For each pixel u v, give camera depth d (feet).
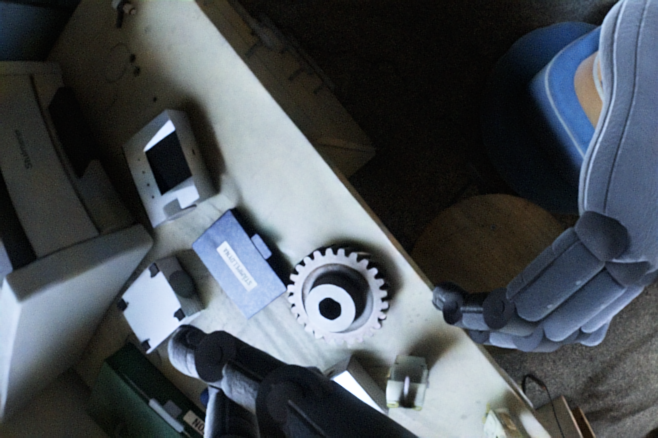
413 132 3.253
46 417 1.138
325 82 2.069
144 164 0.937
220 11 1.294
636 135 0.313
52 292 0.677
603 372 4.335
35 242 0.633
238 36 1.318
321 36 2.840
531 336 0.483
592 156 0.342
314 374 0.308
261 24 1.538
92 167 0.928
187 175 0.975
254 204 1.133
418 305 1.287
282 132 1.044
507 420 1.341
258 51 1.482
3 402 0.691
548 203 3.049
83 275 0.802
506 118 2.684
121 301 1.129
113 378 1.182
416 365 1.219
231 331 1.321
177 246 1.179
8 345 0.581
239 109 1.003
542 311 0.415
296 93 1.649
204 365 0.328
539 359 4.234
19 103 0.568
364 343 1.344
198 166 1.017
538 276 0.395
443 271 2.157
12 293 0.518
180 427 1.280
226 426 0.303
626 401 4.537
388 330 1.324
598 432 4.740
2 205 0.510
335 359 1.370
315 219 1.161
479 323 0.470
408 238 3.660
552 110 2.011
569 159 2.359
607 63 0.326
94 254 0.851
